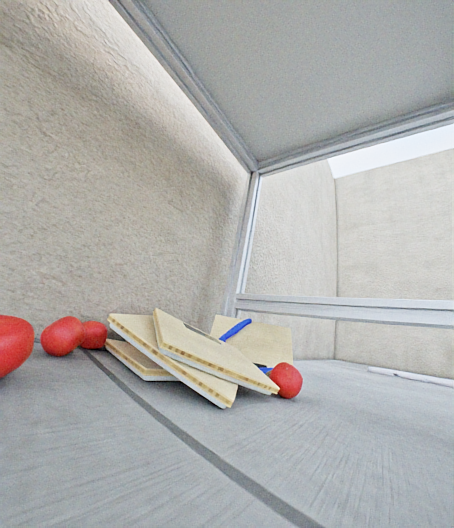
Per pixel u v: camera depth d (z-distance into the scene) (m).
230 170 0.890
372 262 2.366
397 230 2.305
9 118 0.332
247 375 0.297
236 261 0.718
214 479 0.119
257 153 0.801
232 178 0.897
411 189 2.355
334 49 0.439
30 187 0.358
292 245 1.391
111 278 0.475
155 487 0.103
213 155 0.806
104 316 0.454
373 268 2.334
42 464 0.096
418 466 0.164
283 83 0.540
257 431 0.201
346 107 0.558
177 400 0.246
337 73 0.484
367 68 0.456
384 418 0.302
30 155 0.359
